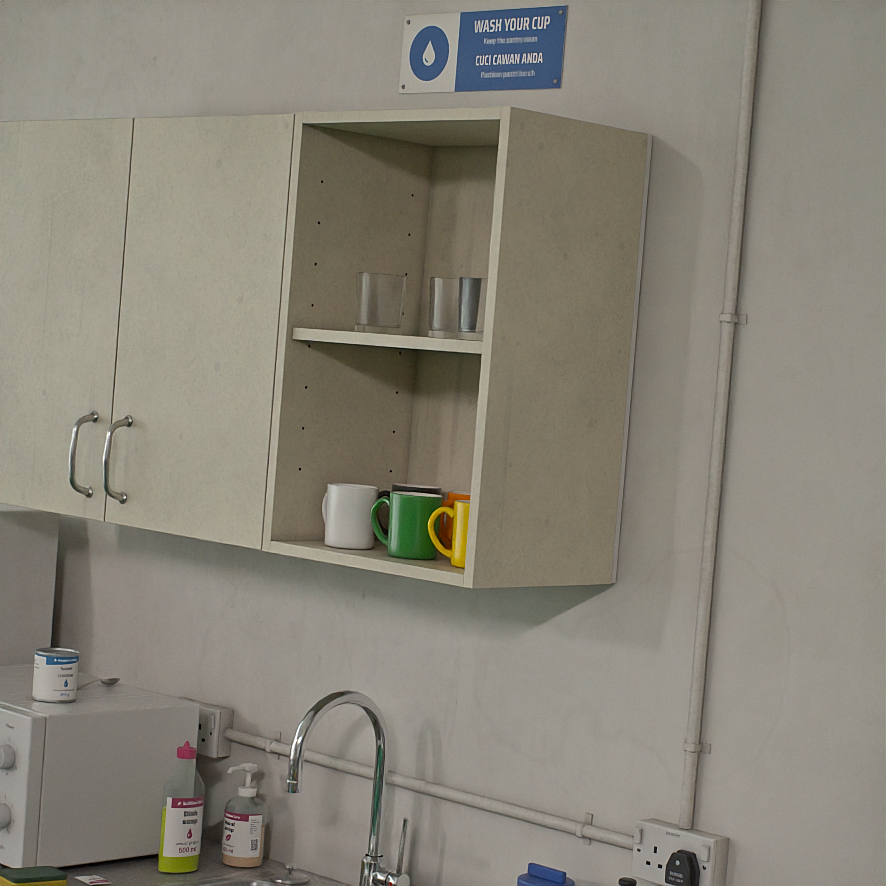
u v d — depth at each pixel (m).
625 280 3.318
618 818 3.354
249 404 3.471
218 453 3.519
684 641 3.277
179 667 4.077
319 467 3.491
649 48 3.350
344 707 3.773
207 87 4.064
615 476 3.341
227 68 4.026
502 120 3.115
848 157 3.099
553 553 3.253
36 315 3.865
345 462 3.530
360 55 3.786
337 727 3.783
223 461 3.510
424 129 3.347
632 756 3.339
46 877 3.510
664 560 3.306
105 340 3.728
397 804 3.680
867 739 3.054
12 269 3.918
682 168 3.301
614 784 3.361
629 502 3.355
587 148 3.230
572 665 3.425
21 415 3.888
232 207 3.511
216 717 3.940
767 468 3.181
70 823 3.658
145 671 4.145
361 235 3.513
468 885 3.564
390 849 3.688
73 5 4.353
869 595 3.058
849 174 3.097
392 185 3.553
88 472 3.751
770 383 3.182
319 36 3.858
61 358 3.811
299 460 3.459
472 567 3.133
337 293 3.486
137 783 3.754
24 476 3.877
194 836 3.736
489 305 3.123
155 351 3.635
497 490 3.153
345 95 3.809
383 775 3.593
